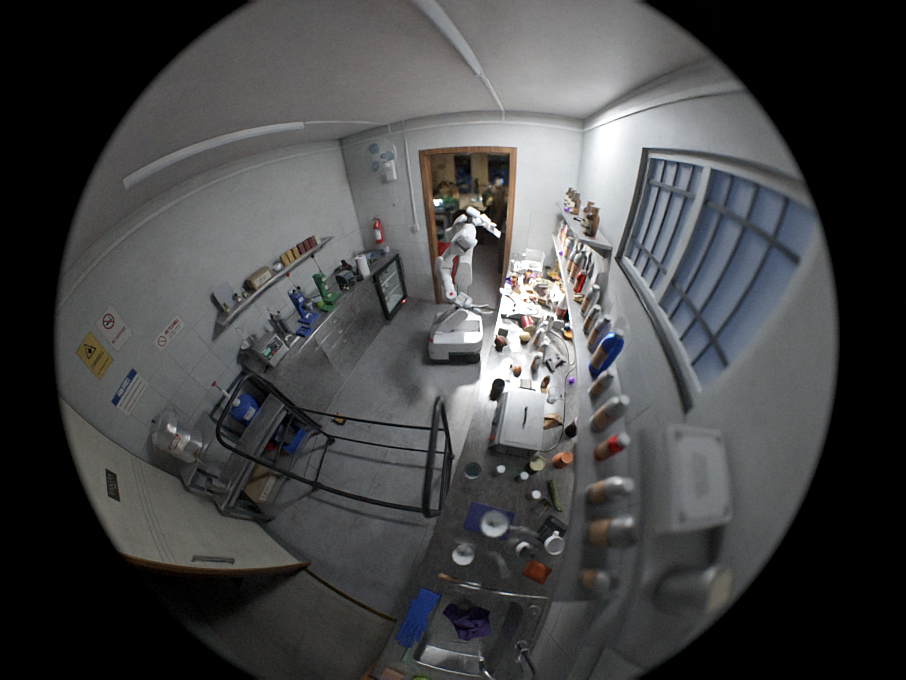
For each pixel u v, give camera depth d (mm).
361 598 866
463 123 1483
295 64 241
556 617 332
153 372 671
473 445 1031
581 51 234
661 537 156
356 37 212
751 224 132
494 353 1447
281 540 1091
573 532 405
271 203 1424
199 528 472
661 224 526
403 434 1962
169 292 761
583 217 1097
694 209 321
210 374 1191
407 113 1320
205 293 1072
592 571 278
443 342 2263
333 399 2236
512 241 2294
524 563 594
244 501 1133
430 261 2847
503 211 7331
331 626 602
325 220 2141
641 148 487
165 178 360
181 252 783
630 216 728
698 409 290
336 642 480
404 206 2358
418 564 1127
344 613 730
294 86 380
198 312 1037
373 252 2786
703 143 169
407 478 1661
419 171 1990
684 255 414
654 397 485
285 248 1754
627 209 728
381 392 2308
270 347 1437
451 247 1498
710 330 311
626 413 625
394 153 1879
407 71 529
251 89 251
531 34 217
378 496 1542
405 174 2050
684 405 340
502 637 364
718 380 258
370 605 827
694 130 175
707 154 183
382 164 1864
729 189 167
